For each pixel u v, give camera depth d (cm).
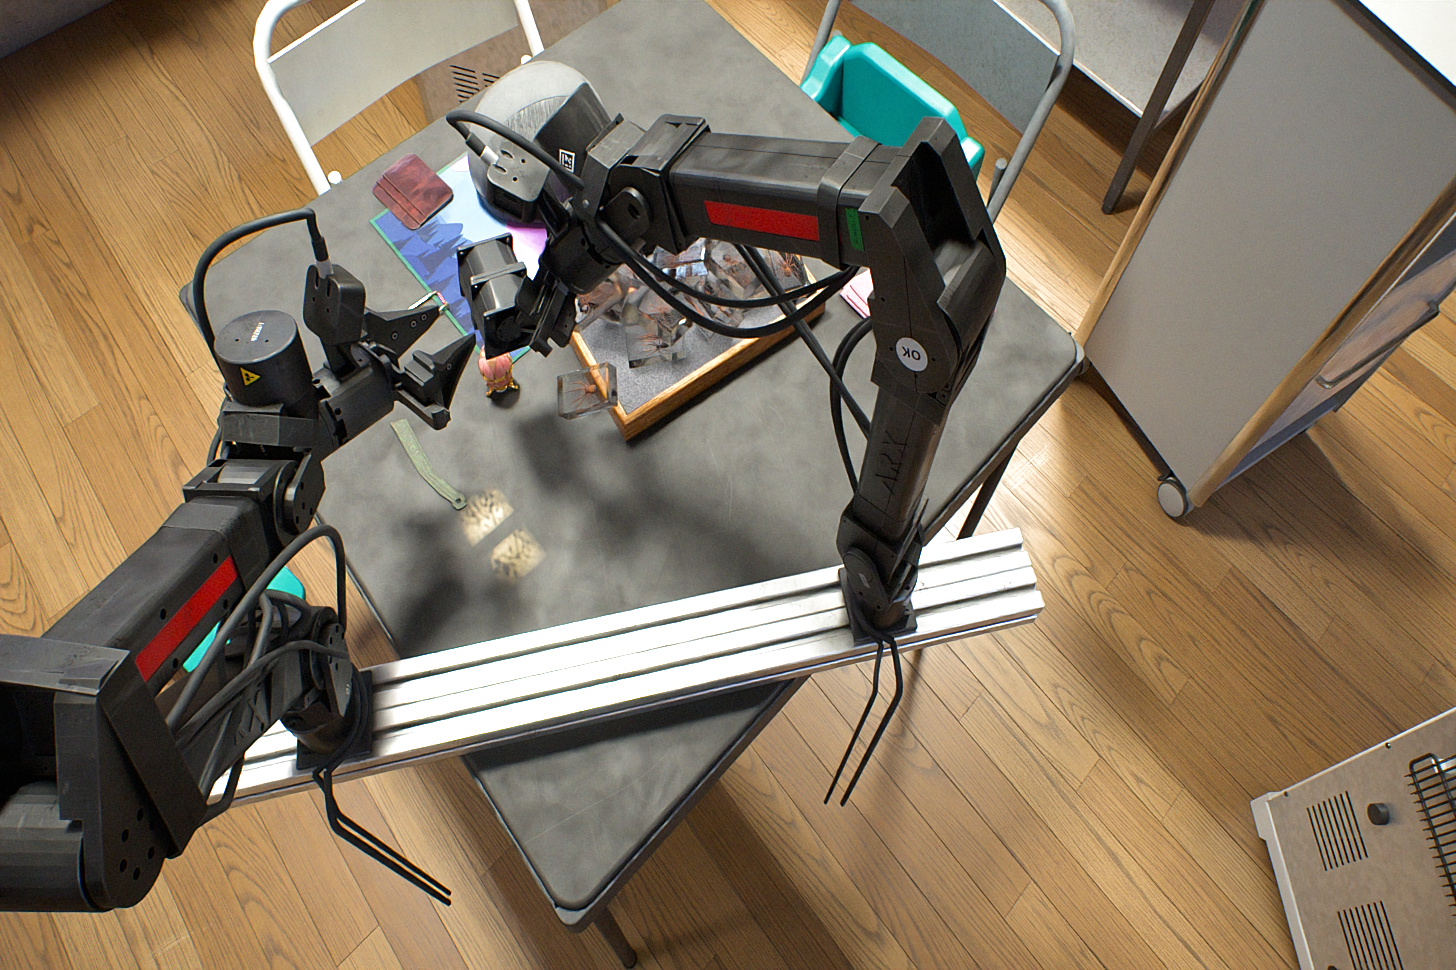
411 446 99.6
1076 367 108.4
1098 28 211.6
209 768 54.5
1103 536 179.8
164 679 52.6
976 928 148.0
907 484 67.8
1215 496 184.5
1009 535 92.7
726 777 157.2
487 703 83.6
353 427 74.6
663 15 132.5
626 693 84.3
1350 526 182.5
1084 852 153.6
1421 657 170.8
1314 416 179.7
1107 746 161.6
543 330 76.2
